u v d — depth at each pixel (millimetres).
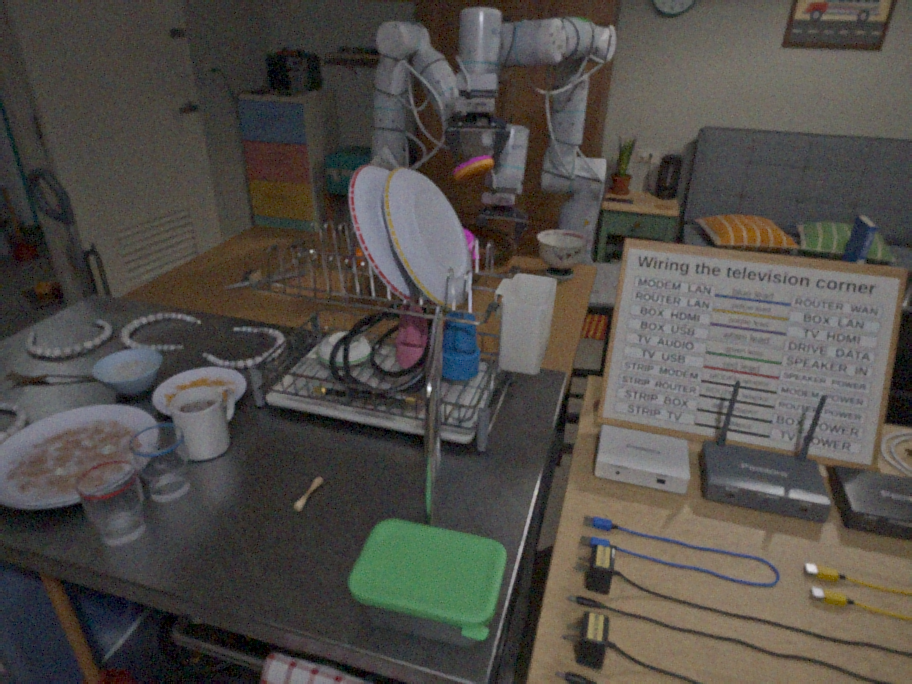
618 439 1004
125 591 800
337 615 750
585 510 914
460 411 1099
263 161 3702
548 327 1027
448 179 3315
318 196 3806
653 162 3504
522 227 1835
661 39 3223
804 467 951
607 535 871
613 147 3537
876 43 2967
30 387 1174
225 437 1009
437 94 1843
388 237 938
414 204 937
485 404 1062
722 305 1037
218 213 3616
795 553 849
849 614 764
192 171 3104
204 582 789
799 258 1012
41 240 4163
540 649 715
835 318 995
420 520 890
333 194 3801
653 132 3440
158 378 1210
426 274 920
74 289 2770
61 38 2387
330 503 917
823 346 997
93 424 1054
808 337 1003
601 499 935
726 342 1033
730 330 1032
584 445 1049
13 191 3784
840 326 993
